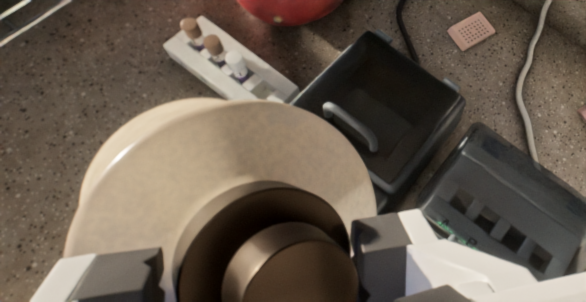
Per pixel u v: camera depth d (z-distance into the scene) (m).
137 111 0.436
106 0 0.477
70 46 0.450
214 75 0.444
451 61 0.526
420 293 0.071
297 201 0.105
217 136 0.121
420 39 0.530
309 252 0.085
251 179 0.116
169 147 0.117
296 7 0.448
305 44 0.500
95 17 0.467
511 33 0.559
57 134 0.415
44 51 0.443
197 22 0.430
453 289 0.072
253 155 0.120
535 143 0.503
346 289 0.088
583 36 0.553
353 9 0.530
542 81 0.538
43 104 0.423
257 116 0.129
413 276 0.099
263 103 0.132
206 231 0.095
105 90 0.439
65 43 0.450
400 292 0.101
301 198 0.105
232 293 0.083
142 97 0.443
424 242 0.101
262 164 0.120
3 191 0.388
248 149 0.121
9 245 0.373
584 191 0.490
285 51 0.492
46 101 0.425
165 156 0.115
